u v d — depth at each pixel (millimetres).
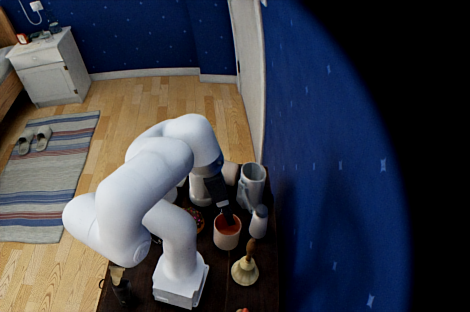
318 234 545
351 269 362
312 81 449
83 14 1948
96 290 1525
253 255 810
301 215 685
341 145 374
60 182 1965
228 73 1861
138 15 1818
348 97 299
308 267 613
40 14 2036
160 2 1655
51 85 2256
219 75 1903
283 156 854
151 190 460
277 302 718
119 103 2199
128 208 451
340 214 413
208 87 1972
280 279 915
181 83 2094
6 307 1663
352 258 360
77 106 2358
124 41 2067
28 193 2021
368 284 295
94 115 2203
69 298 1557
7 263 1807
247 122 1680
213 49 1742
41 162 2134
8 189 2111
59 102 2436
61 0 1877
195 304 817
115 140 1999
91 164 1961
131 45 2079
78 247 1686
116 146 1967
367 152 277
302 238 676
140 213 464
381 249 259
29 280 1695
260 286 760
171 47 1968
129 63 2238
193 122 505
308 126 548
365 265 309
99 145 2027
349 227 373
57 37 1981
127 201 448
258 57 978
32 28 2176
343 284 393
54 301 1579
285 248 870
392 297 221
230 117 1751
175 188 985
